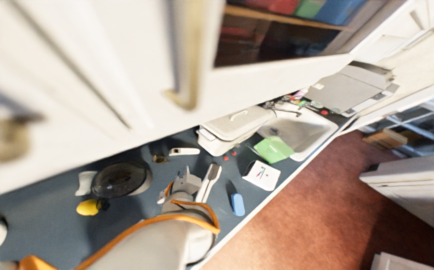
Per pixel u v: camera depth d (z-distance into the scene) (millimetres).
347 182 1611
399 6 197
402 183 1375
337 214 1324
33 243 360
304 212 1285
